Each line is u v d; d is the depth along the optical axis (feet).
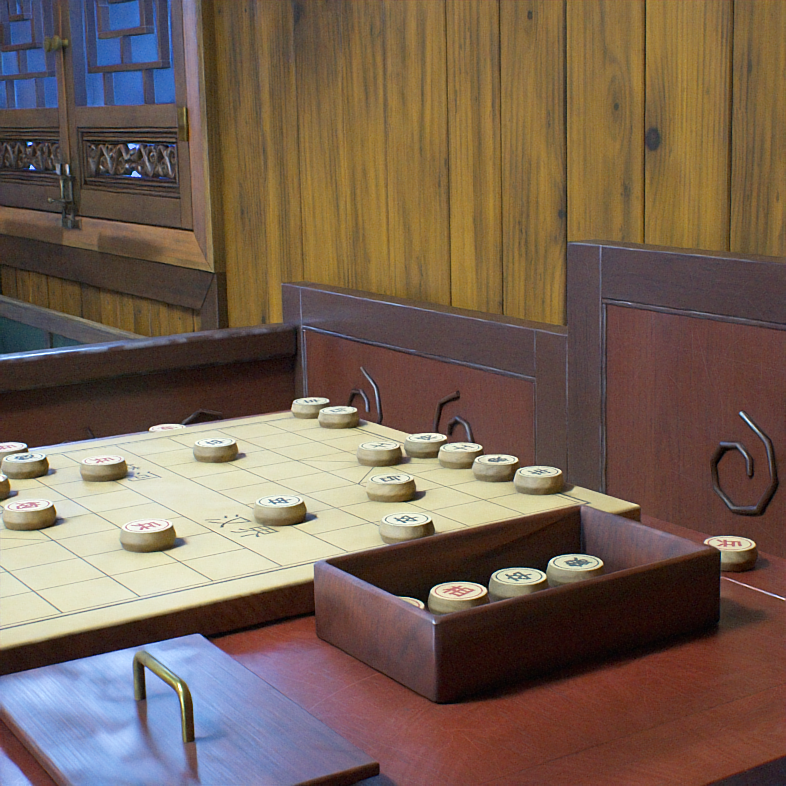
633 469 5.016
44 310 9.864
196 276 8.168
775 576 3.061
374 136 6.584
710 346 4.636
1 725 2.413
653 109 5.084
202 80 7.777
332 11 6.748
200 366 6.614
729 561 3.085
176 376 6.599
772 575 3.068
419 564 2.871
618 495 5.098
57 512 3.415
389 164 6.508
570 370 5.217
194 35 7.786
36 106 9.953
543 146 5.608
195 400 6.669
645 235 5.197
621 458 5.061
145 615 2.715
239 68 7.572
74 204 9.527
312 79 6.974
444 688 2.453
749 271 4.445
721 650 2.665
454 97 6.043
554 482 3.458
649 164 5.135
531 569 2.934
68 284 10.020
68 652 2.638
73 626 2.658
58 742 2.249
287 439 4.102
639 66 5.116
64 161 9.581
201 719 2.321
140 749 2.217
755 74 4.673
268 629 2.830
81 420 6.383
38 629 2.646
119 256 9.053
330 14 6.766
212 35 7.756
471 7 5.871
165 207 8.362
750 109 4.709
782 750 2.249
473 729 2.357
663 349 4.818
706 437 4.702
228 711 2.349
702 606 2.763
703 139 4.904
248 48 7.465
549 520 3.037
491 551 2.965
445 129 6.125
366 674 2.595
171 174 8.327
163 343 6.494
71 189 9.453
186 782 2.105
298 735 2.254
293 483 3.624
